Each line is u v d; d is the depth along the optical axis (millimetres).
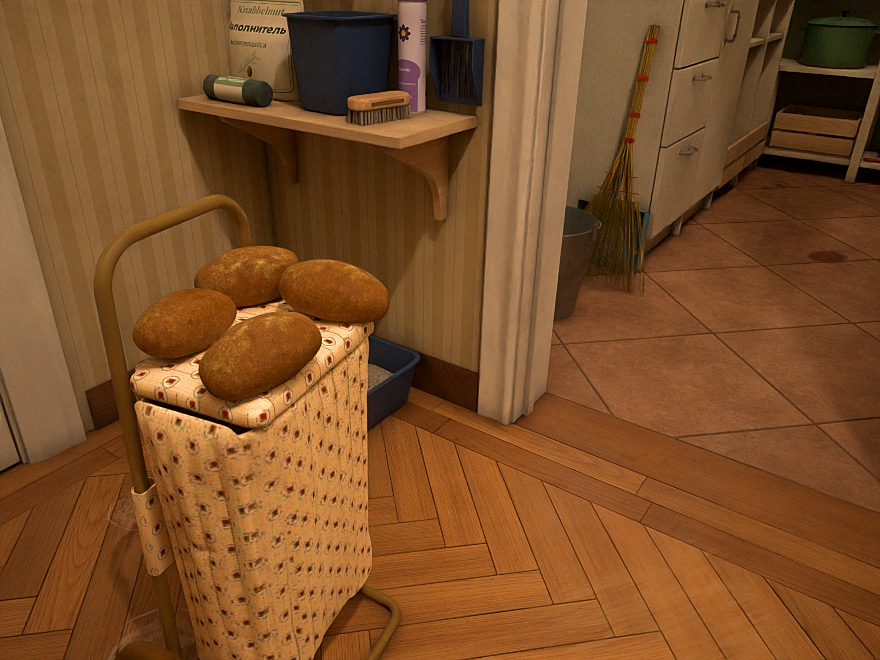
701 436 1437
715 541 1172
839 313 1970
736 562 1131
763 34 2828
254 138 1559
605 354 1738
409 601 1051
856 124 3131
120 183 1324
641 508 1241
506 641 991
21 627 999
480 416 1488
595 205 2074
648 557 1137
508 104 1186
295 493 718
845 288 2128
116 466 1321
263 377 628
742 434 1445
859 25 3016
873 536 1188
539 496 1265
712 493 1280
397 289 1517
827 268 2270
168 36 1321
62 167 1226
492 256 1319
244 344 623
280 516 715
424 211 1393
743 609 1048
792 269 2258
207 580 733
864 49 3075
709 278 2180
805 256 2363
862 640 1002
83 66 1207
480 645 985
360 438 839
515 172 1228
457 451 1379
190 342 684
